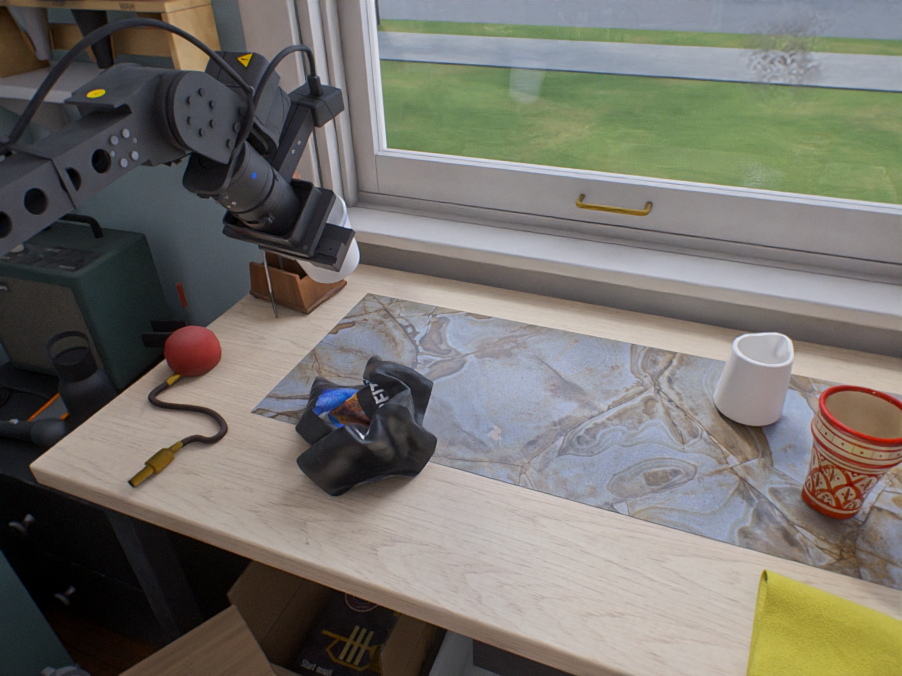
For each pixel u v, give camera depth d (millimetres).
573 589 562
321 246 631
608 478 668
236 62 541
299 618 1192
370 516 633
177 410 772
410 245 1017
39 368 1212
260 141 564
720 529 611
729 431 722
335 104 627
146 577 847
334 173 1065
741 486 655
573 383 799
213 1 967
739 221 917
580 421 741
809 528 610
